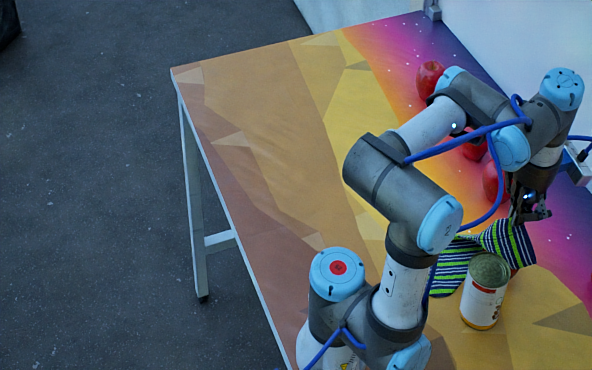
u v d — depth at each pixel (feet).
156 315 7.816
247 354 7.518
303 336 4.291
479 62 6.411
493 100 3.723
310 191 5.347
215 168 5.489
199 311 7.860
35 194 8.960
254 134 5.749
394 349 3.686
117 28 11.329
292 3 11.882
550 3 5.380
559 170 4.185
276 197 5.301
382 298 3.642
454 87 3.796
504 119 3.660
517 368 4.398
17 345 7.541
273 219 5.159
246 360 7.471
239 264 8.294
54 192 8.988
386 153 3.431
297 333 4.535
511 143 3.562
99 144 9.576
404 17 6.875
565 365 4.417
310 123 5.848
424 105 6.022
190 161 6.766
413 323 3.655
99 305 7.889
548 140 3.682
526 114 3.646
